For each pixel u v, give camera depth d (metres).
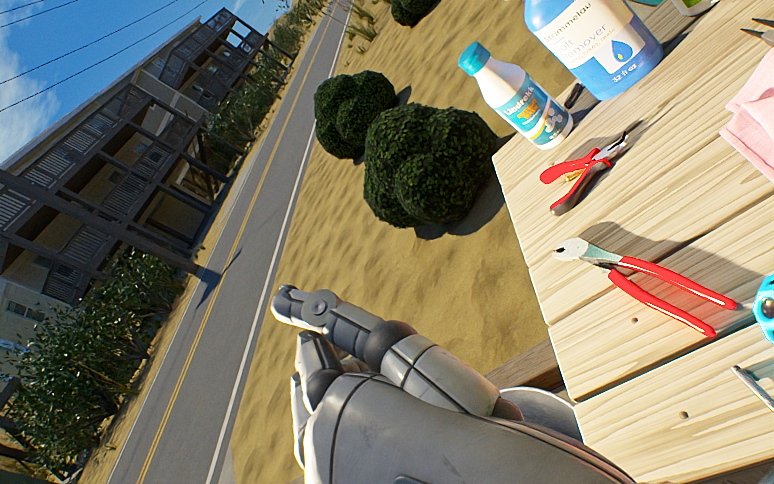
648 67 0.547
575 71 0.569
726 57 0.471
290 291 0.189
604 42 0.529
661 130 0.494
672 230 0.423
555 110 0.609
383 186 2.326
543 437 0.116
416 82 4.192
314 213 4.878
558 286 0.506
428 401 0.131
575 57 0.549
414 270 2.439
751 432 0.300
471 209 2.270
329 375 0.153
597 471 0.107
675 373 0.358
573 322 0.465
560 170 0.588
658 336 0.385
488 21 3.429
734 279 0.357
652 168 0.479
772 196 0.365
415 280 2.377
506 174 0.709
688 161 0.446
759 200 0.377
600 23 0.514
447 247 2.278
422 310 2.177
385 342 0.155
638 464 0.347
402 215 2.412
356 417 0.133
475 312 1.844
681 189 0.437
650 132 0.506
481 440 0.116
